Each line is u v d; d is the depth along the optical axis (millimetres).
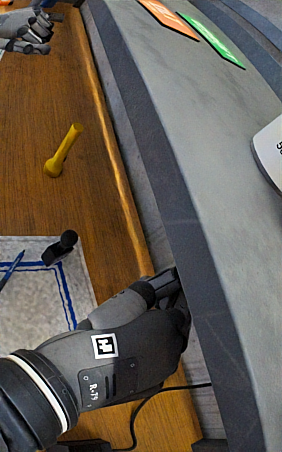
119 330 178
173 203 145
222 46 339
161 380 197
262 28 398
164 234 697
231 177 166
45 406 127
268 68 396
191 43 268
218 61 288
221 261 127
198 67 233
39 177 621
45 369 143
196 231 134
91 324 181
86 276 580
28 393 123
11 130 628
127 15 216
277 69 383
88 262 602
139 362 177
